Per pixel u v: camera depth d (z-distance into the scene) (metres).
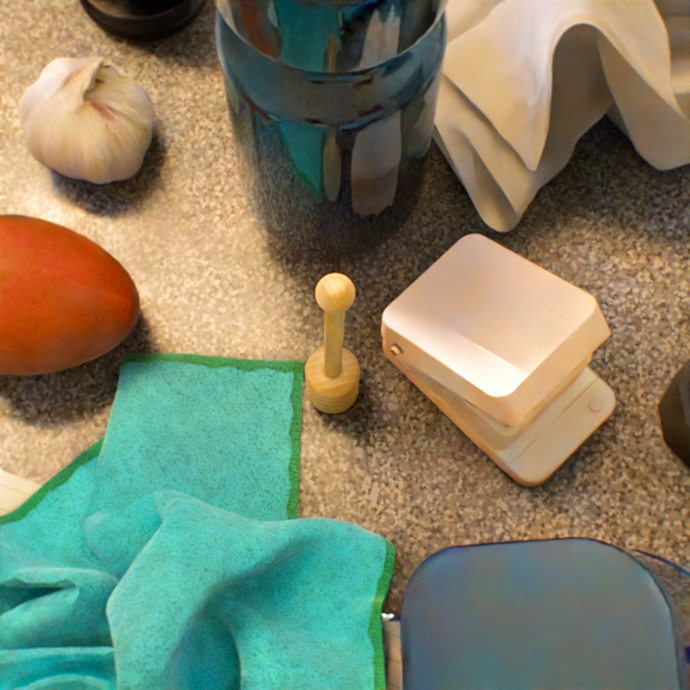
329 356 0.428
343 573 0.445
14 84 0.518
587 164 0.508
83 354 0.449
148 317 0.487
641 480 0.468
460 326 0.429
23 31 0.526
